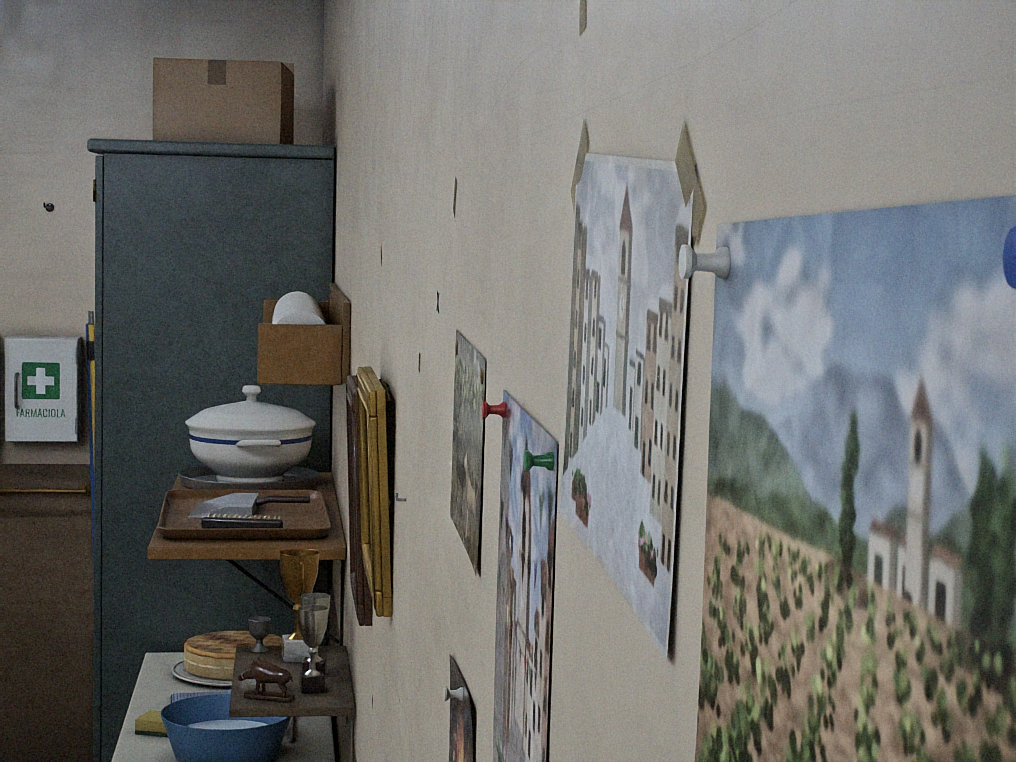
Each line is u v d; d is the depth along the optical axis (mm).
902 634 338
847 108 377
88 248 5520
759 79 447
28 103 5457
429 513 1413
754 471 444
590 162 688
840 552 376
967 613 306
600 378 661
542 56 825
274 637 3899
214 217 3996
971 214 306
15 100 5452
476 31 1112
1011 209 289
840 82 382
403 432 1724
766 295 435
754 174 451
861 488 363
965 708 306
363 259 2624
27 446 5554
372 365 2326
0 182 5469
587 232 692
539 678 803
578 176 715
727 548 468
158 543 3092
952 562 313
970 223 306
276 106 4118
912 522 333
